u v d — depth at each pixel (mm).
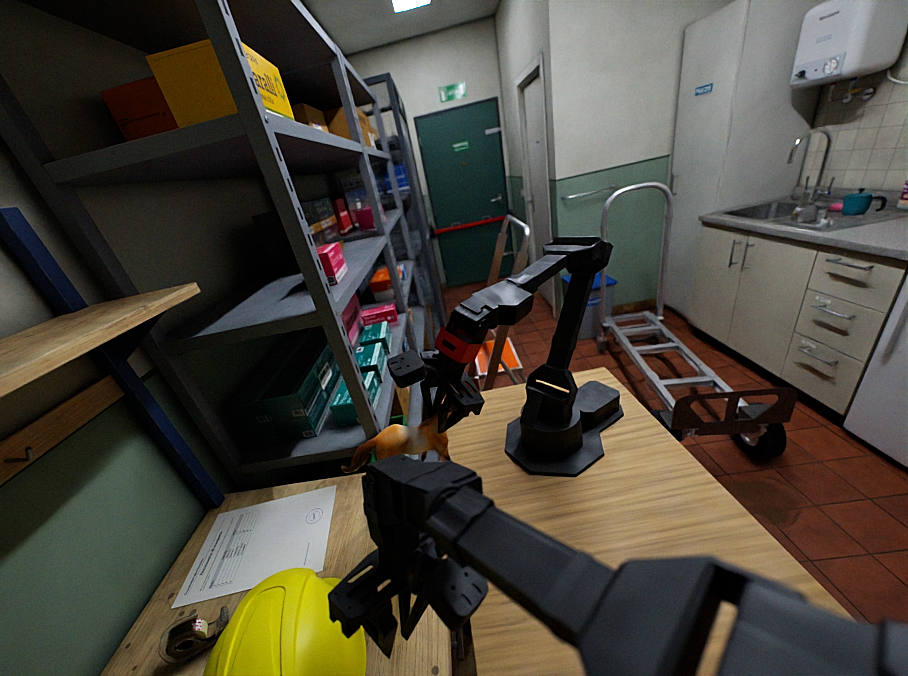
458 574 328
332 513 779
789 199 2152
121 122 772
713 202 2294
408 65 3763
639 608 164
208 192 1106
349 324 1456
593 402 791
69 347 418
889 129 1732
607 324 2523
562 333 715
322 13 2754
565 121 2503
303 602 472
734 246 2044
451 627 304
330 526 749
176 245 935
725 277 2200
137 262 809
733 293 2160
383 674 506
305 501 824
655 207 2771
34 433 549
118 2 705
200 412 845
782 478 1545
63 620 558
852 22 1599
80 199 707
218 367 1006
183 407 860
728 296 2205
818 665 125
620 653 151
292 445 961
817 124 2045
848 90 1780
